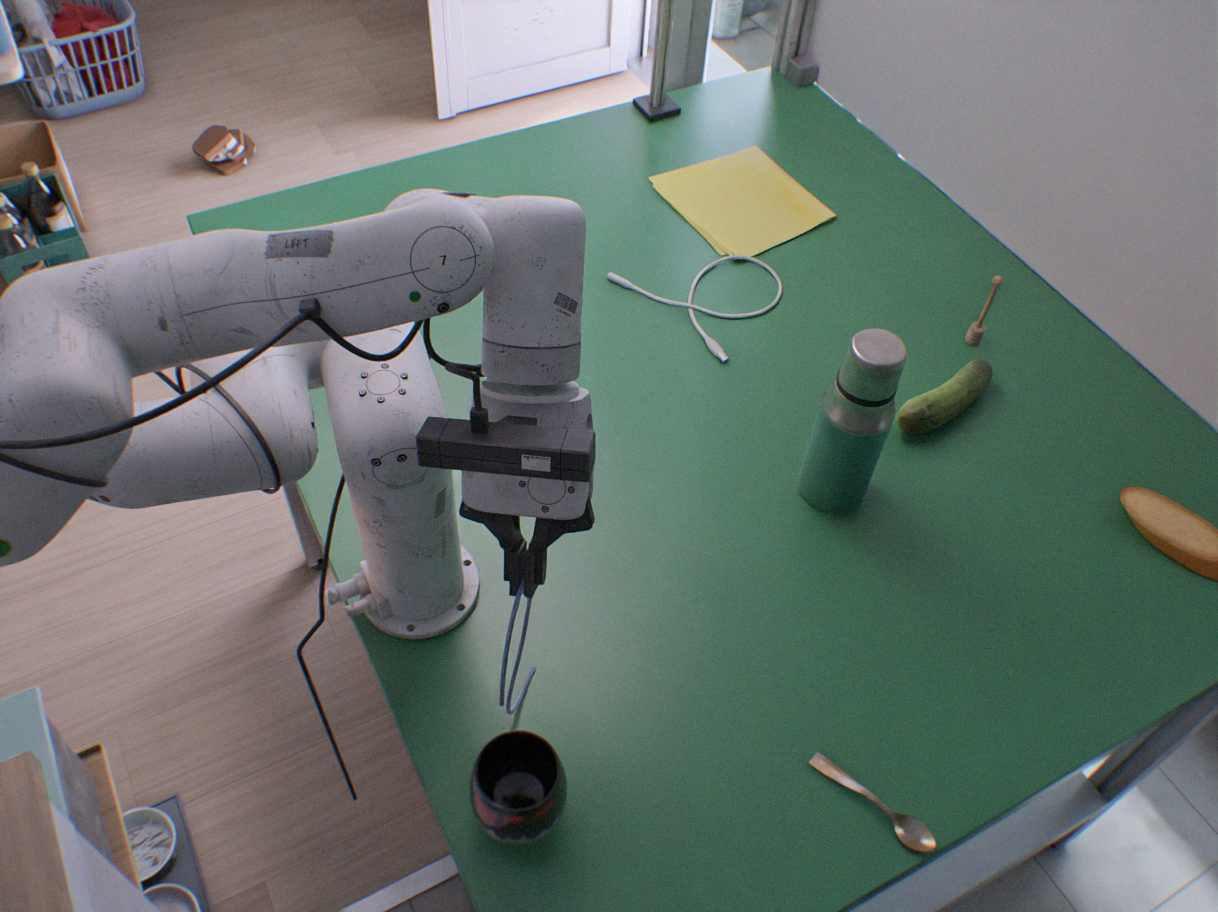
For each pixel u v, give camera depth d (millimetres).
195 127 3092
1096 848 1802
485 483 799
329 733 1185
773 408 1271
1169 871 1780
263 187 2915
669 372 1303
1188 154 1185
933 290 1427
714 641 1058
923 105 1548
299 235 653
